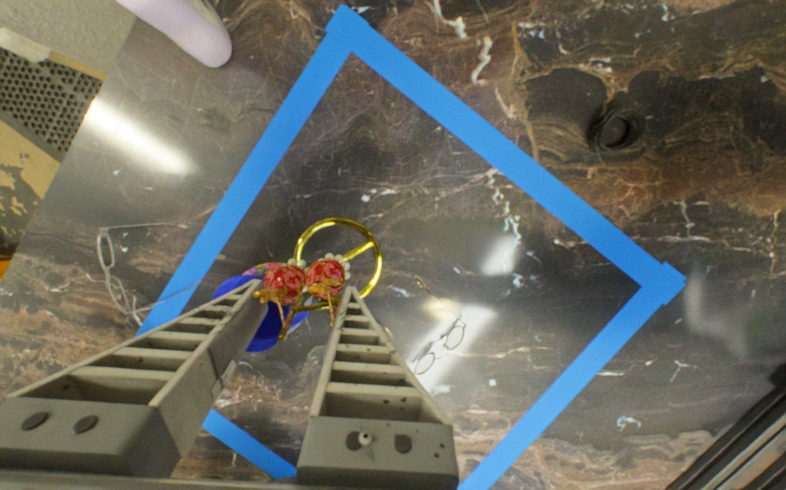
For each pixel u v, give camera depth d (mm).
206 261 465
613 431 471
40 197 1364
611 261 434
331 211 444
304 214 447
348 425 78
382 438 76
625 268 434
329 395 89
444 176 429
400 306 460
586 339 452
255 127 433
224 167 443
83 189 459
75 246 473
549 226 431
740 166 407
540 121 412
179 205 455
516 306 450
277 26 412
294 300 147
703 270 429
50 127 1304
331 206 443
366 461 71
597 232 428
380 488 74
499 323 455
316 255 455
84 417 74
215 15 393
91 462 70
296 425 498
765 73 389
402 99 417
